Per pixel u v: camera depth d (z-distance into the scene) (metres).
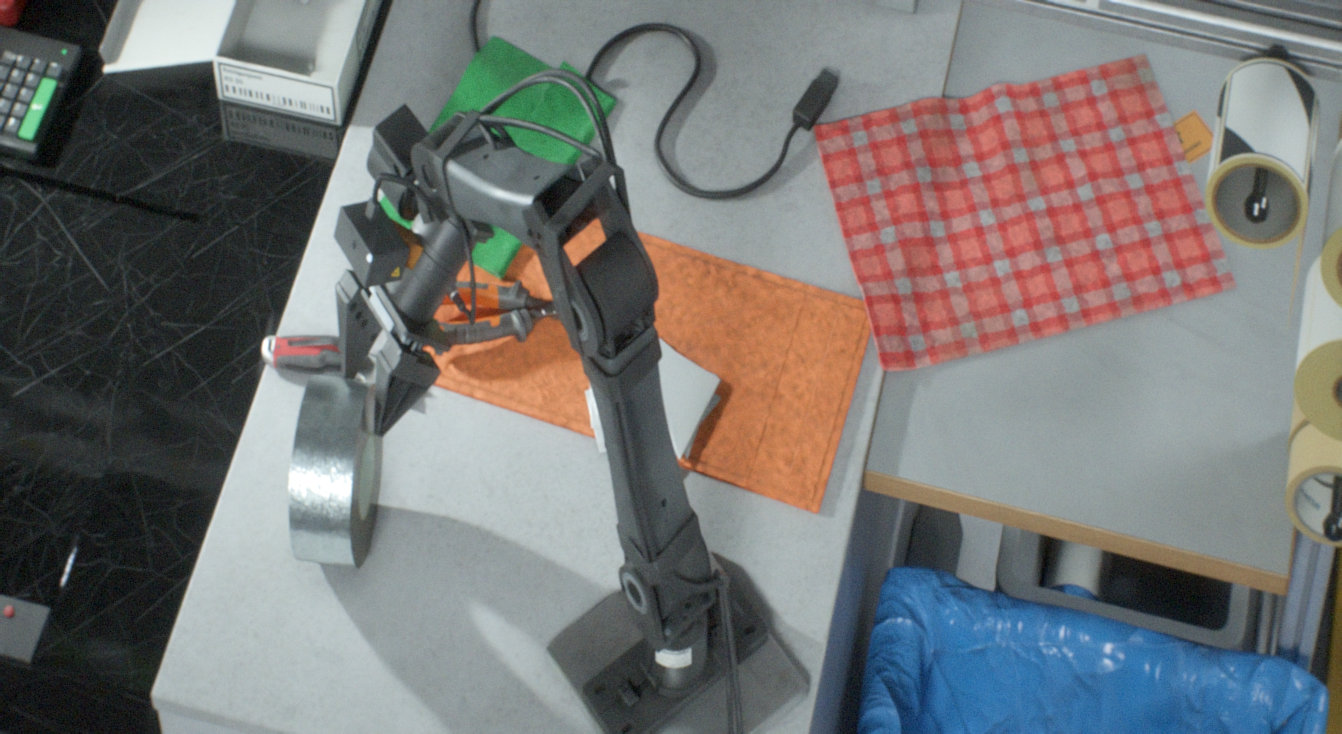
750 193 3.359
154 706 3.024
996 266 3.309
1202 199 3.358
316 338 3.225
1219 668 3.320
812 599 3.069
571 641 3.024
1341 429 2.966
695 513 2.896
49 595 3.093
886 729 3.286
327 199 3.357
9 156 3.393
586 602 3.069
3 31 3.471
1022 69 3.470
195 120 3.421
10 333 3.275
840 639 3.208
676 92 3.440
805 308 3.265
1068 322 3.267
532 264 3.300
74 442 3.196
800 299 3.272
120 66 3.451
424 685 3.017
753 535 3.112
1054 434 3.192
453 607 3.066
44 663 3.034
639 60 3.466
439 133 2.922
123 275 3.317
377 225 2.945
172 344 3.250
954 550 4.145
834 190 3.355
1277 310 3.280
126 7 3.500
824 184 3.365
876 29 3.490
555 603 3.068
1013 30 3.502
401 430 3.186
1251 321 3.272
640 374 2.791
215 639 3.048
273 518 3.126
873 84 3.445
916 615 3.369
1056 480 3.160
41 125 3.394
